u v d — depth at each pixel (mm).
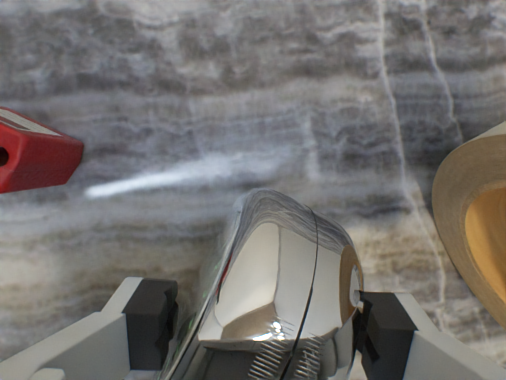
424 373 71
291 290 70
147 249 143
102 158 138
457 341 70
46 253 139
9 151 95
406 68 148
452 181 126
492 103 153
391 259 154
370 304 83
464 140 153
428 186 153
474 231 133
